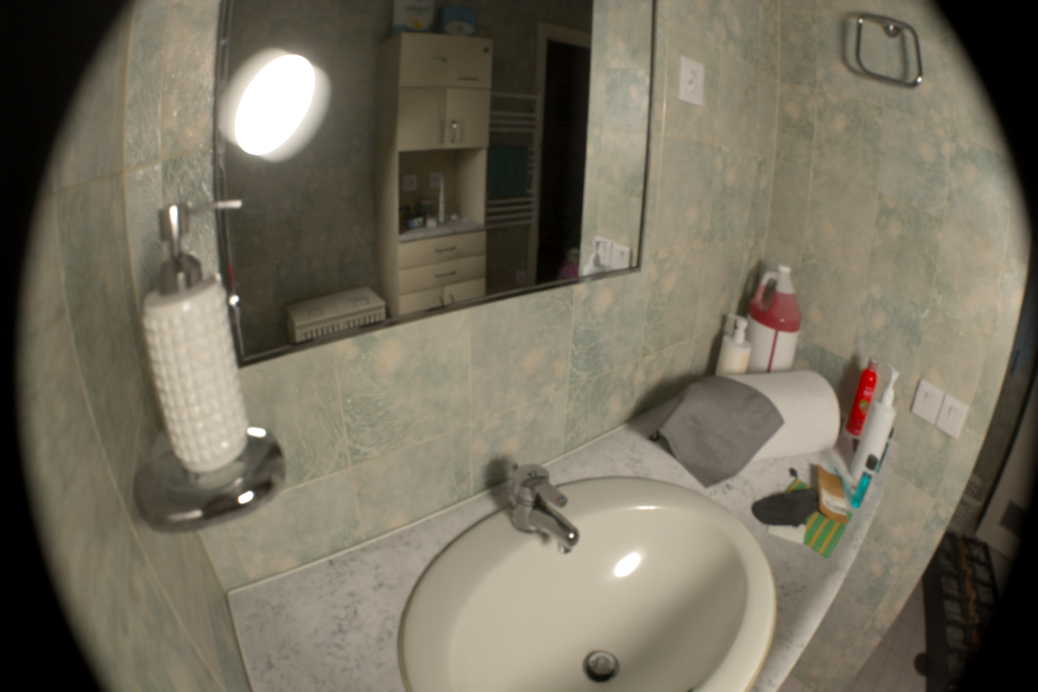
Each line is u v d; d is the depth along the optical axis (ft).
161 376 0.790
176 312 0.761
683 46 2.556
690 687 1.795
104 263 0.855
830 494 2.655
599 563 2.592
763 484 2.818
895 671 3.873
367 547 2.272
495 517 2.503
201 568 1.454
